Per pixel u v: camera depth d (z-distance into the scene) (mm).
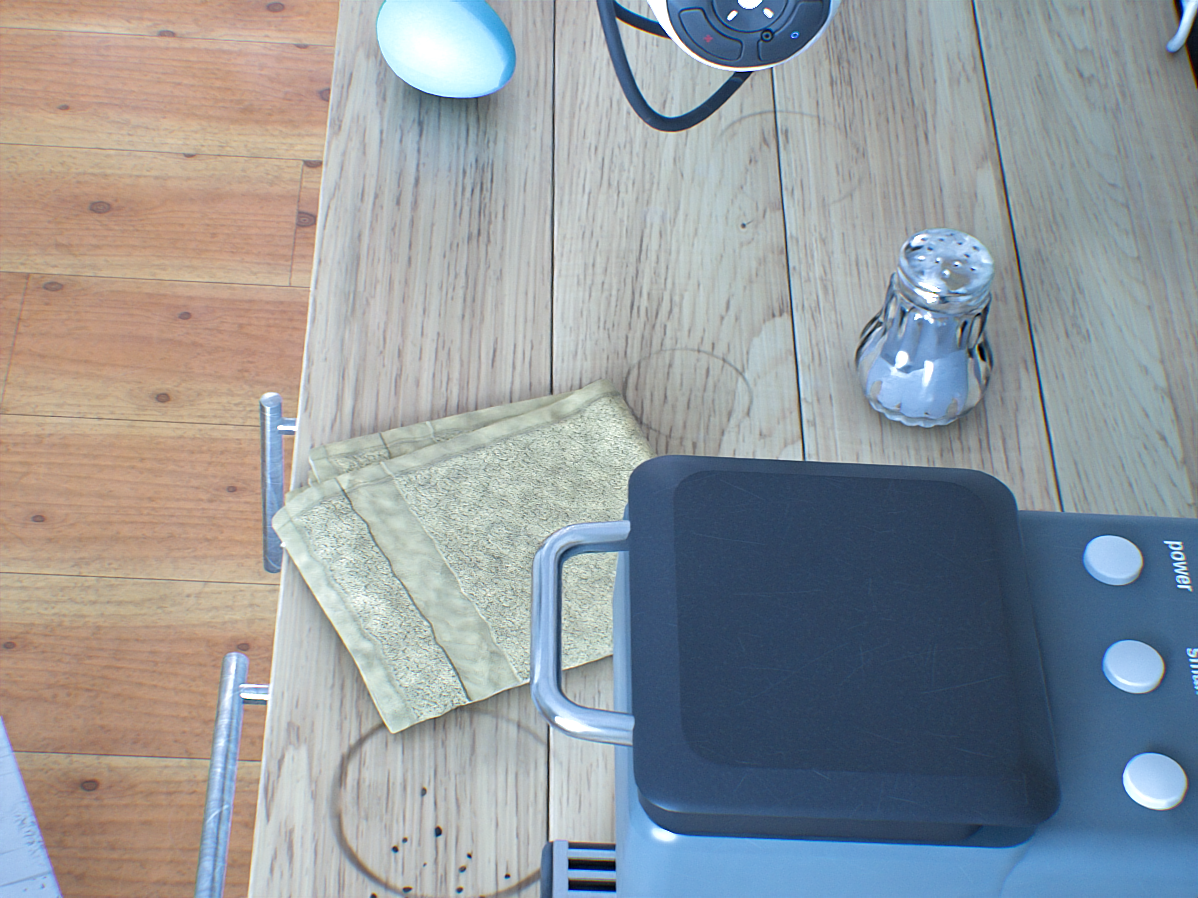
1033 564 857
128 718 2181
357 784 1076
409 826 1063
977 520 842
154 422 2419
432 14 1350
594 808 1077
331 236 1308
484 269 1299
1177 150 1408
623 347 1268
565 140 1374
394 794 1074
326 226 1313
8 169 2649
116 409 2427
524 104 1392
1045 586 851
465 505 1167
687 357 1267
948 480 853
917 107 1416
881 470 857
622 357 1263
